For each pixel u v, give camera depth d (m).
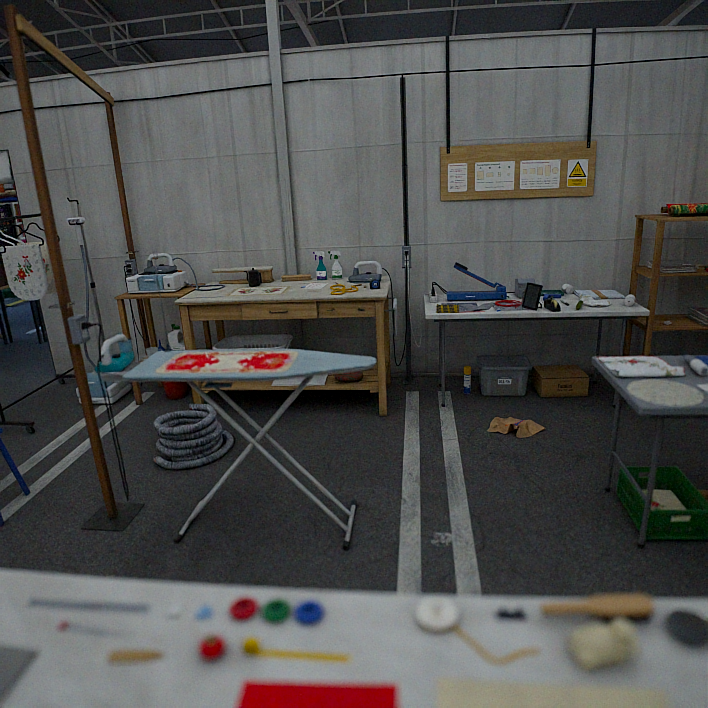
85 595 1.243
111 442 3.673
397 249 4.295
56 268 2.378
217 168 4.243
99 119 4.222
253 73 3.989
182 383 4.361
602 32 3.626
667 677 0.953
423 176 4.090
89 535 2.667
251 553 2.492
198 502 2.921
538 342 4.400
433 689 0.970
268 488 3.027
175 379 2.304
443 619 1.114
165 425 3.471
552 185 3.987
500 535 2.522
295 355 2.485
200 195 4.330
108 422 3.997
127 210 4.361
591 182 3.949
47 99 4.215
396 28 5.667
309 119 4.051
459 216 4.153
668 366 2.471
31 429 3.850
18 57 2.100
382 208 4.207
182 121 4.160
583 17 5.444
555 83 3.777
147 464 3.354
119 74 4.094
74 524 2.762
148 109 4.157
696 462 3.022
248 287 4.081
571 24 5.585
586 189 3.969
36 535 2.678
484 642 1.066
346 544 2.482
